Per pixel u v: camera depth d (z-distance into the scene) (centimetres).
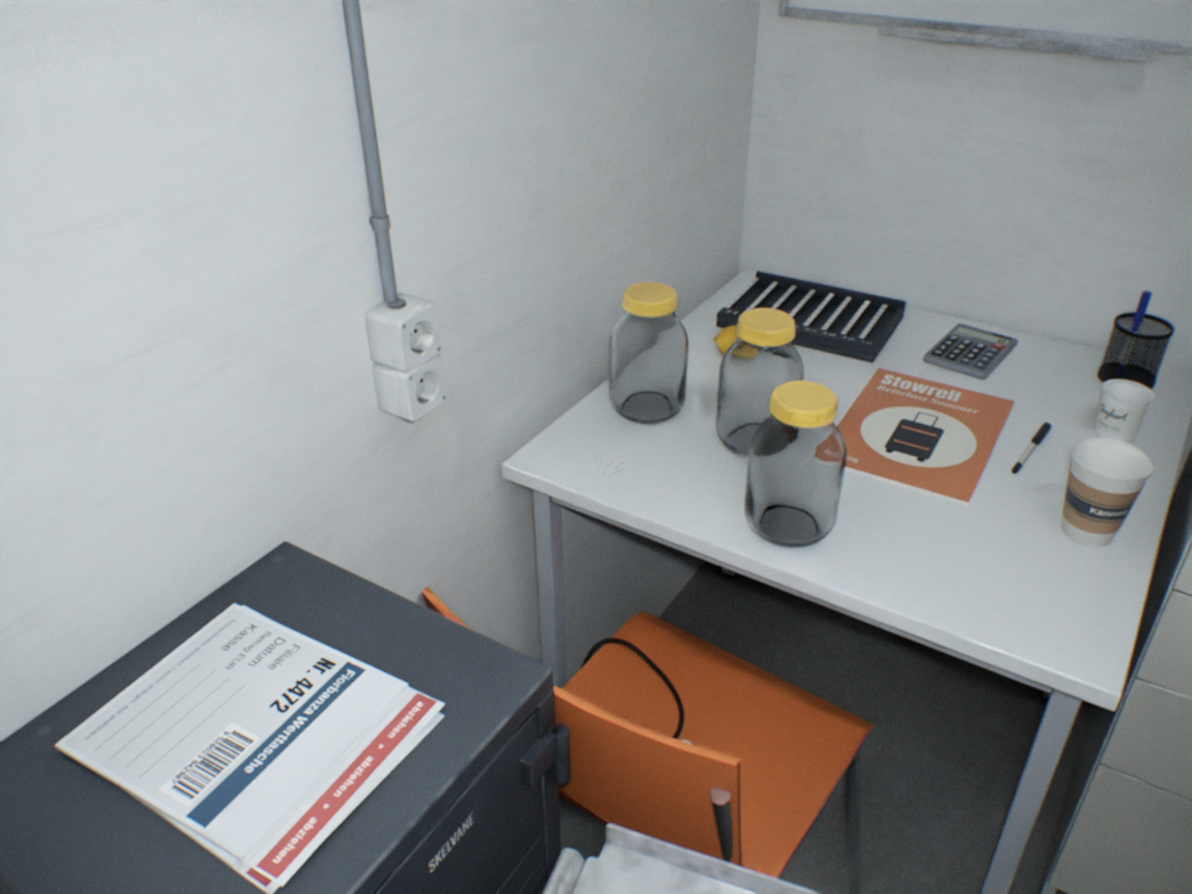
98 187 78.3
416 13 101.9
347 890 73.1
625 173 147.8
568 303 144.8
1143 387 139.4
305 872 74.3
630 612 201.9
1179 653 121.9
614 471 135.4
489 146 118.5
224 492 98.9
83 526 86.3
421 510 128.7
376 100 100.8
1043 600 113.1
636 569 197.8
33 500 81.5
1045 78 151.5
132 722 85.3
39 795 80.3
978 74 156.3
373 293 108.8
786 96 174.8
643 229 157.8
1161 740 129.2
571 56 127.3
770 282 182.5
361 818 78.2
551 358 145.3
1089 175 154.6
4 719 85.3
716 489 131.7
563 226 137.5
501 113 118.5
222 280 91.1
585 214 141.5
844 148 173.6
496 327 130.9
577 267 144.0
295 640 93.4
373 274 107.9
